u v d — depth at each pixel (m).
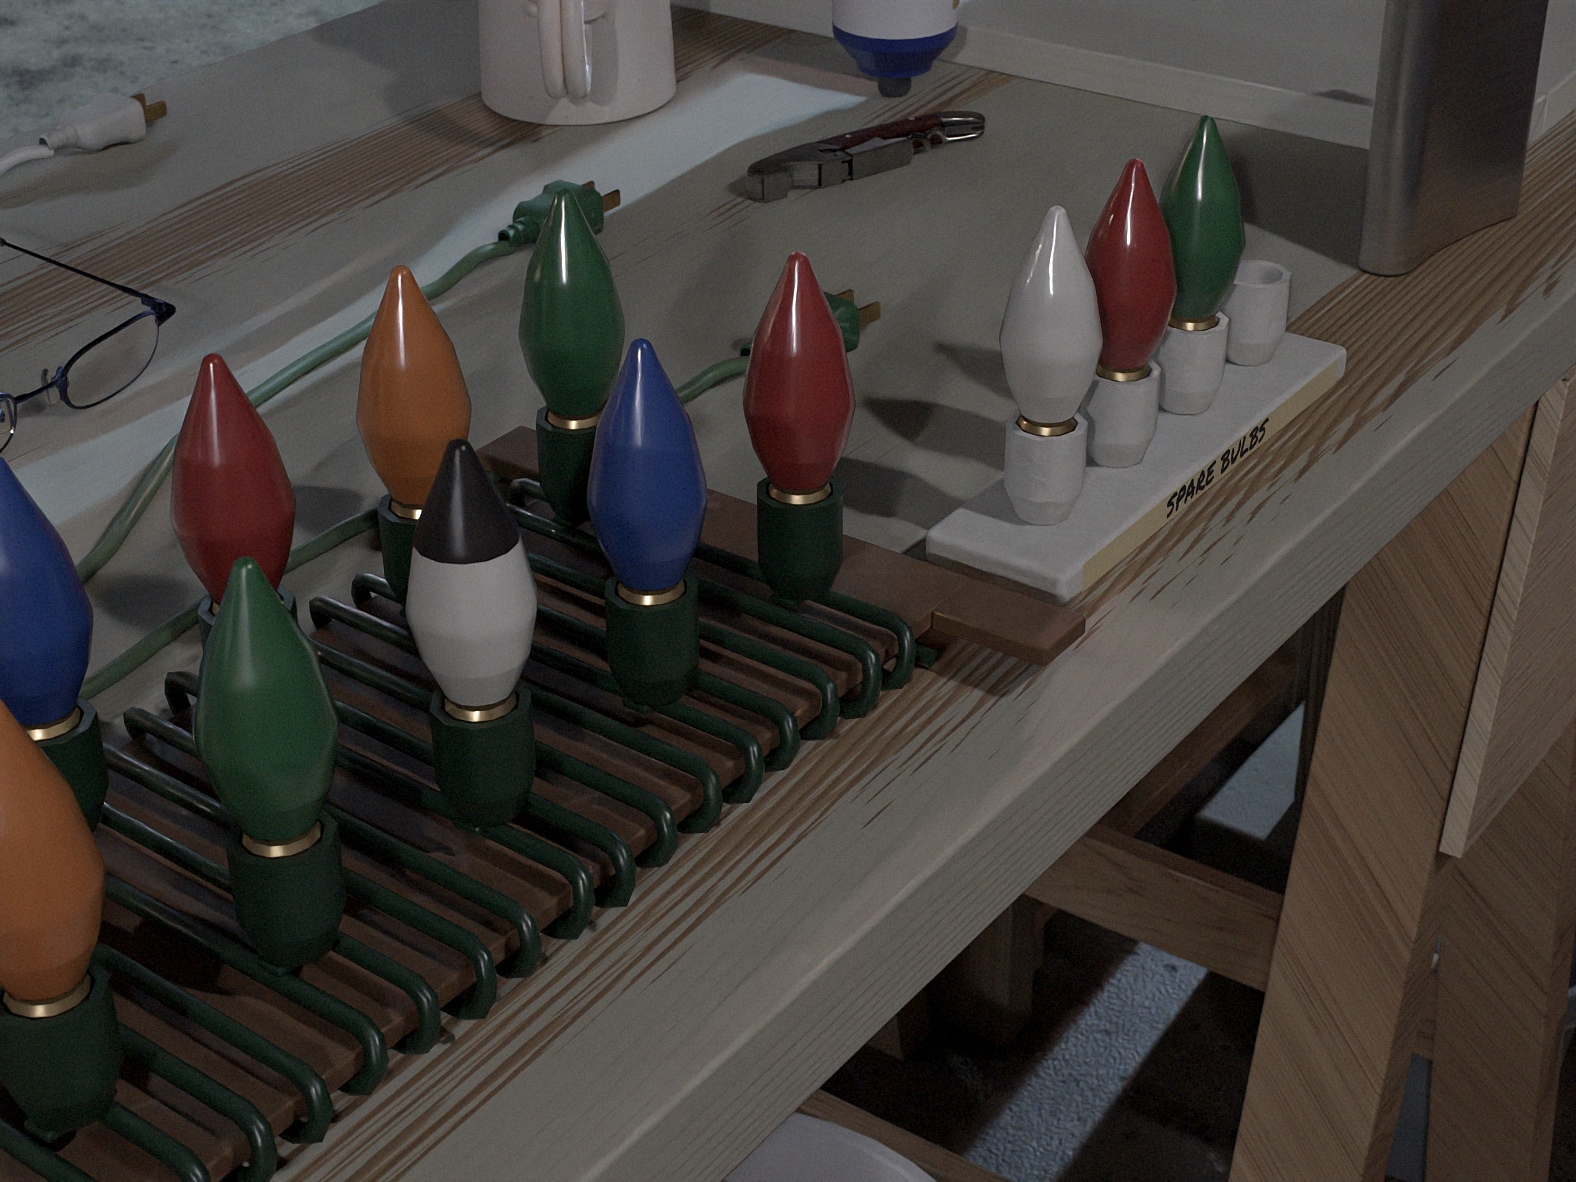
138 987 0.543
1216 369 0.792
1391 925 1.138
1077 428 0.728
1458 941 1.404
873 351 0.873
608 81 1.062
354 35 1.178
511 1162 0.530
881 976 0.610
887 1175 1.208
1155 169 1.020
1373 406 0.832
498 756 0.571
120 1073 0.526
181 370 0.865
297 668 0.504
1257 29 1.135
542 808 0.595
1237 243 0.770
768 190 0.989
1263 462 0.799
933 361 0.866
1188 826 2.074
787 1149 1.224
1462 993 1.428
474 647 0.552
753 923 0.598
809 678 0.643
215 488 0.584
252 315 0.904
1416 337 0.879
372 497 0.785
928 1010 1.838
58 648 0.549
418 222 0.979
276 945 0.533
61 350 0.880
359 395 0.637
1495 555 1.067
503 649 0.555
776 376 0.634
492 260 0.946
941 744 0.663
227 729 0.504
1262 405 0.807
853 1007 0.603
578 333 0.674
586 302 0.672
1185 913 1.559
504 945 0.564
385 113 1.086
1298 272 0.928
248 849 0.527
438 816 0.604
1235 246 0.769
